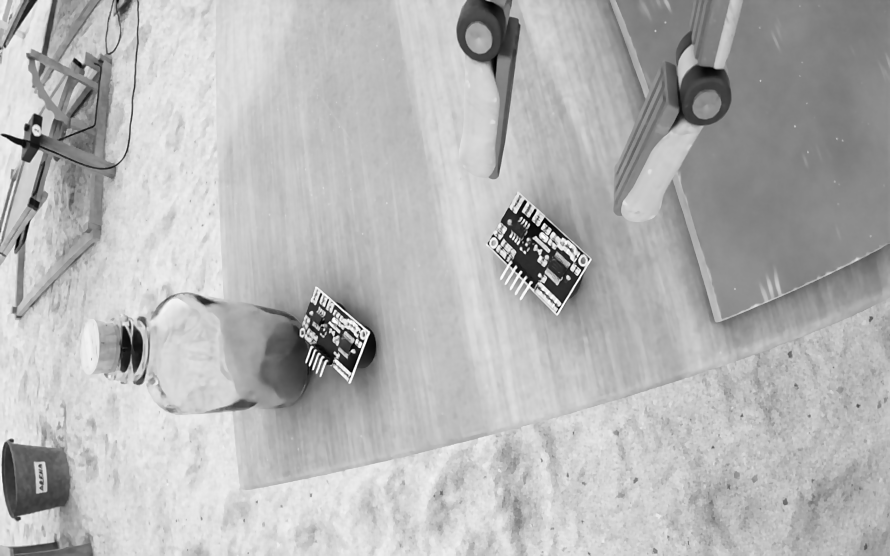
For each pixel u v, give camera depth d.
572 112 0.174
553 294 0.157
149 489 1.377
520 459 0.888
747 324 0.140
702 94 0.091
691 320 0.148
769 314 0.137
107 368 0.130
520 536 0.869
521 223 0.164
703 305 0.147
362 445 0.197
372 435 0.195
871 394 0.630
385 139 0.210
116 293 1.587
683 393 0.777
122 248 1.602
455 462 0.944
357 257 0.209
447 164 0.195
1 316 2.297
